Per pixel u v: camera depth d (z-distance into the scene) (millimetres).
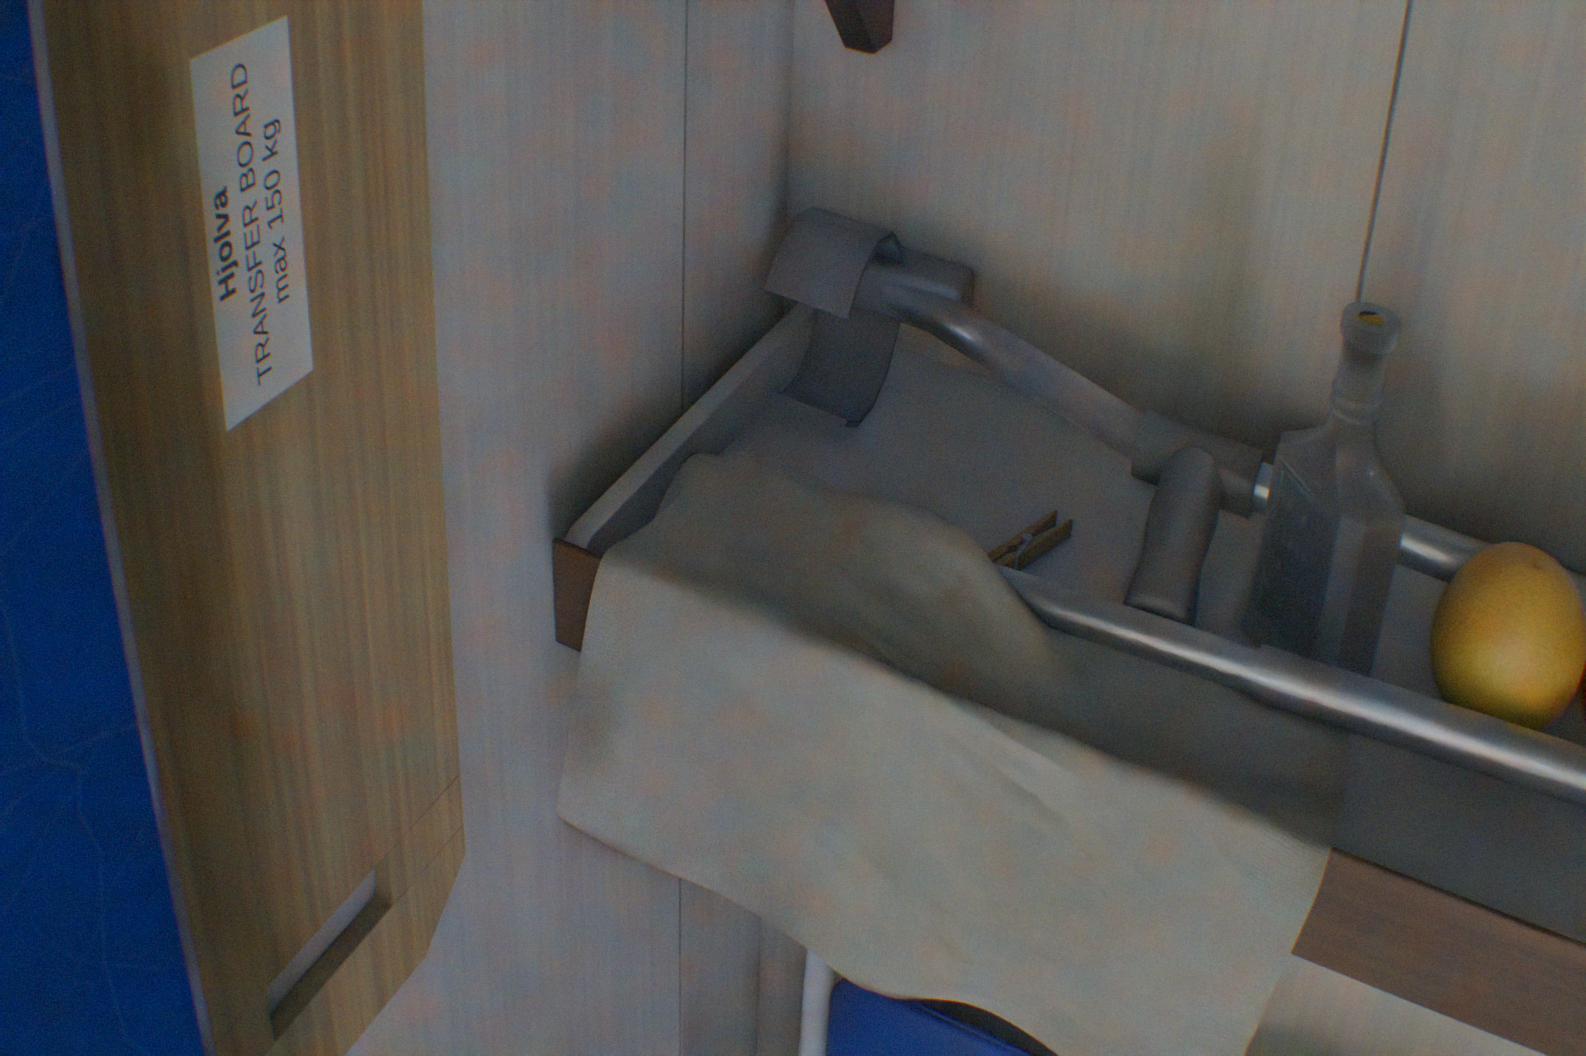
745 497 829
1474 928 627
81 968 301
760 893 802
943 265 958
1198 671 750
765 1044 1367
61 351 264
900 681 721
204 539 571
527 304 777
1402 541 811
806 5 979
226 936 634
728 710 769
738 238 984
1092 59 906
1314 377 913
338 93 584
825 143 1010
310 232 588
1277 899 661
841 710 736
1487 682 715
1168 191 914
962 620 769
